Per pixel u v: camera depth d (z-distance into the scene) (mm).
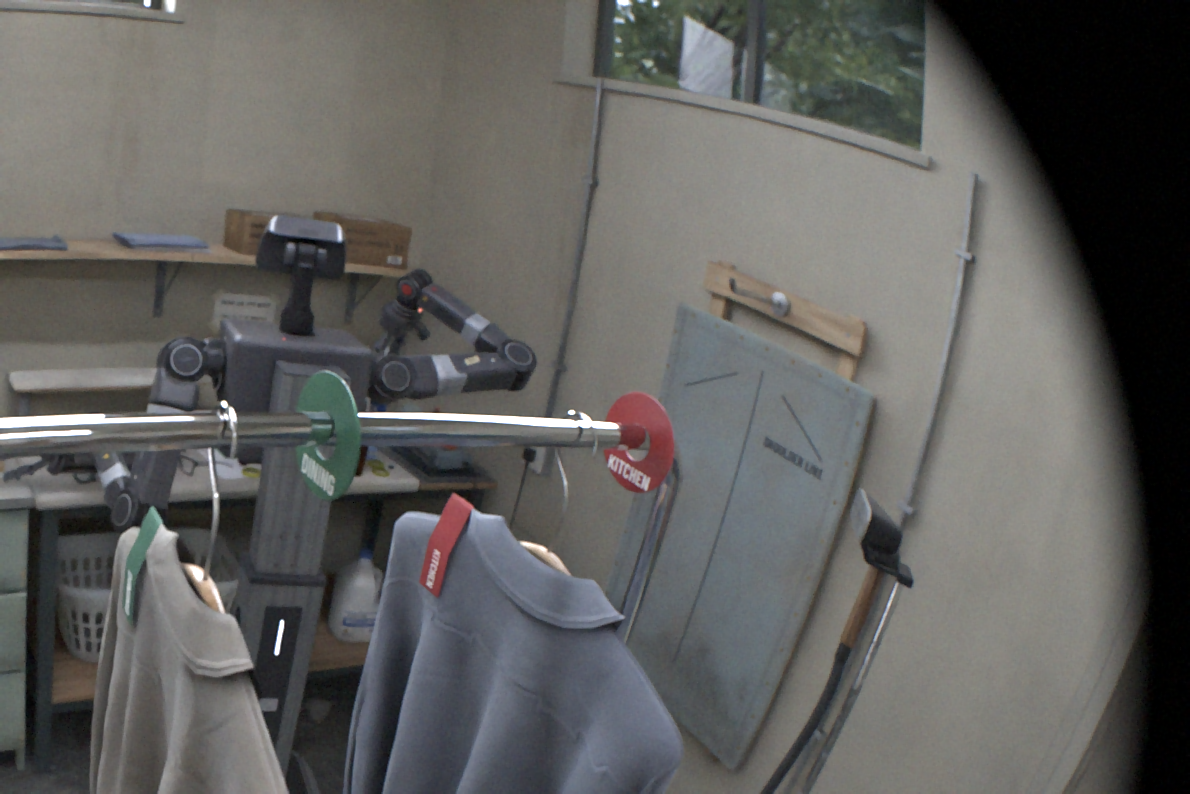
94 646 2756
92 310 2695
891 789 1418
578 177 2113
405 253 2654
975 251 1031
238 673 625
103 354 2780
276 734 2115
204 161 2537
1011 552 1091
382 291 2932
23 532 2332
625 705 698
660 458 729
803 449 1555
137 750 848
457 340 2793
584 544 2369
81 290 2651
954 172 1016
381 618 1016
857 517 1022
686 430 1888
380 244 2611
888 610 1024
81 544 2934
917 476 1291
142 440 603
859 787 1508
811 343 1522
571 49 2012
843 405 1427
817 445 1515
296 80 2462
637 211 1942
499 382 1953
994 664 1150
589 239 2136
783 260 1540
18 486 2311
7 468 2409
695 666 1945
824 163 1342
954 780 1250
